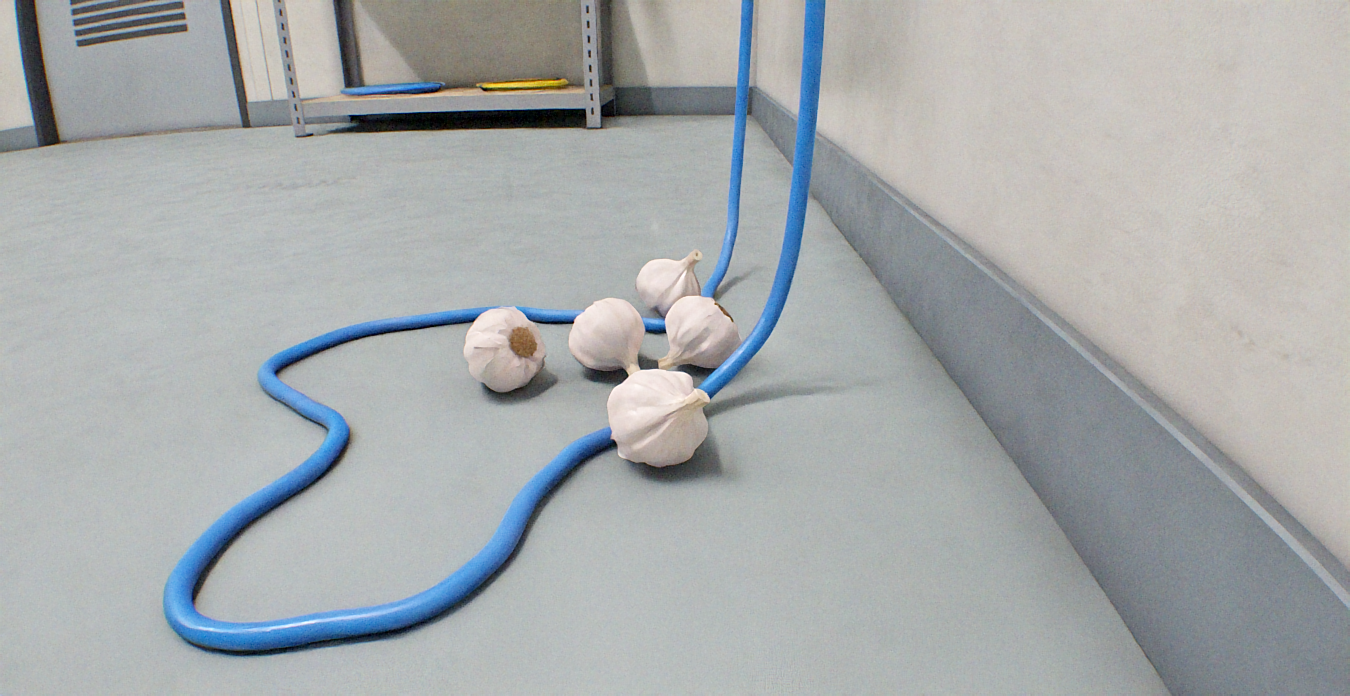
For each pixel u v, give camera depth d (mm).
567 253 780
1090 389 306
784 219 922
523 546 325
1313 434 190
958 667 257
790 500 357
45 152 2138
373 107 1907
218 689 244
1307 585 177
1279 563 189
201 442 409
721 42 2190
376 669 257
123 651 256
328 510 349
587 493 364
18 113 2302
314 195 1122
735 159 673
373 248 810
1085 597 287
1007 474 375
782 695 248
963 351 462
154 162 1630
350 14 2172
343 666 258
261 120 2310
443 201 1049
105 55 2280
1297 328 198
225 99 2351
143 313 621
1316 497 188
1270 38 201
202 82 2326
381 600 292
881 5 700
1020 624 275
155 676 246
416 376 493
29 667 241
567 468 374
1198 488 230
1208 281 241
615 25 2176
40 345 552
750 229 874
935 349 517
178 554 314
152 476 374
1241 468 223
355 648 267
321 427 427
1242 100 218
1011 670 254
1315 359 190
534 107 1899
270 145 1802
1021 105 395
